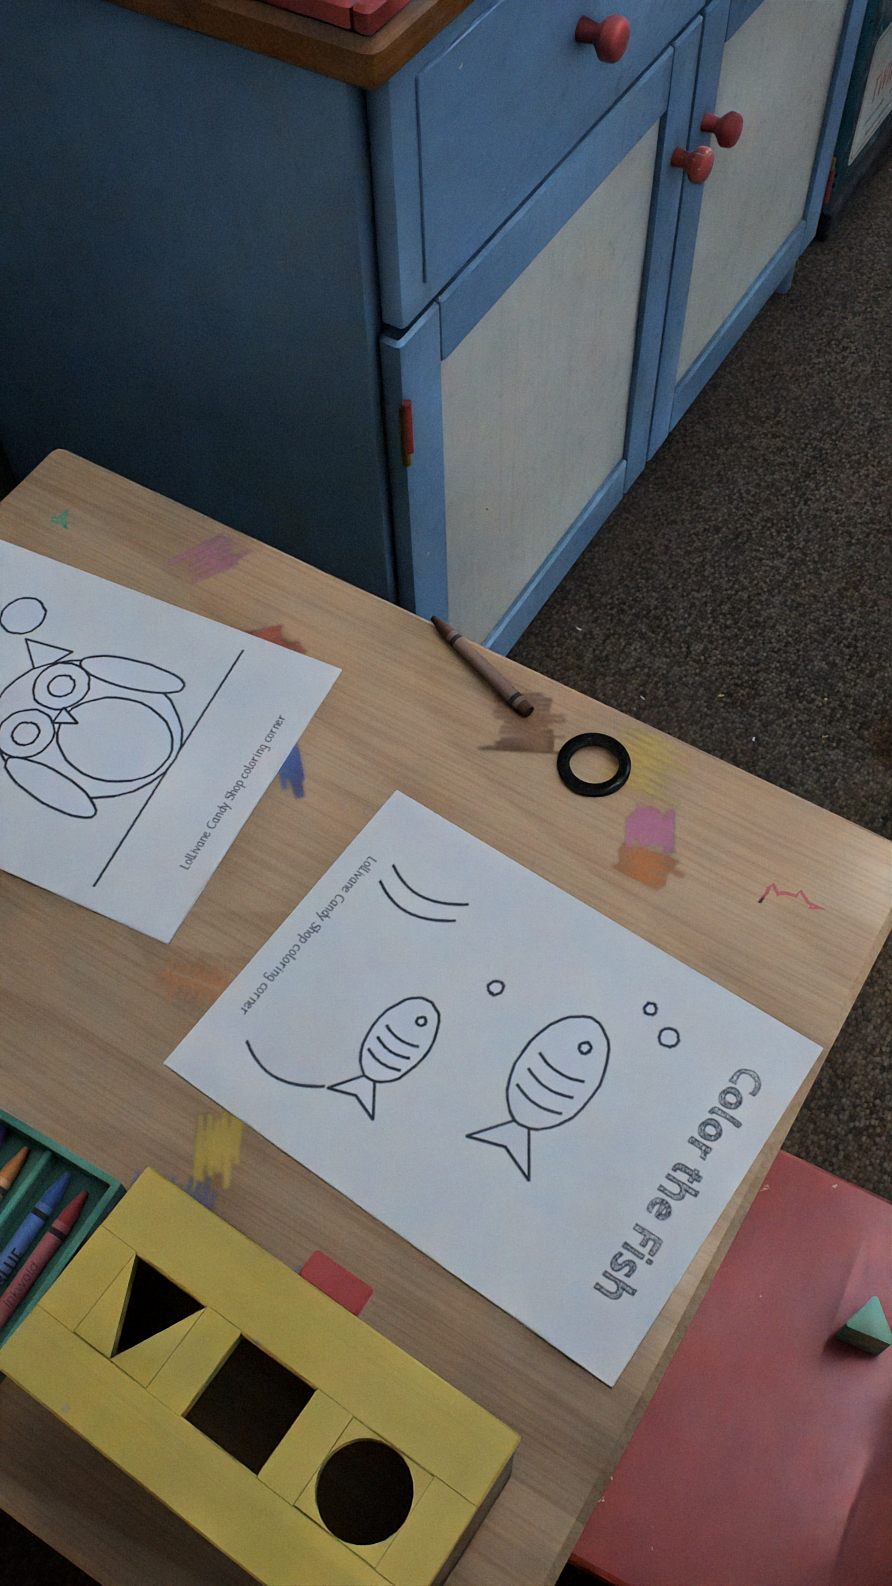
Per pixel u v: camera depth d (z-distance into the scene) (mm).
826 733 1456
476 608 1286
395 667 865
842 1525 823
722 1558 816
